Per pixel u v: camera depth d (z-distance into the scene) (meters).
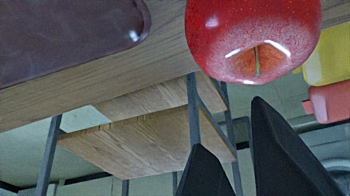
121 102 1.215
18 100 0.366
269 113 0.098
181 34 0.278
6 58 0.293
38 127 1.925
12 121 0.409
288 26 0.165
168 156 1.111
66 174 2.650
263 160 0.078
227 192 0.117
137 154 1.091
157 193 2.192
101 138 0.977
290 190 0.063
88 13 0.249
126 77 0.331
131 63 0.312
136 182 2.320
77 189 2.557
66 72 0.323
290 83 1.570
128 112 1.281
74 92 0.354
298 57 0.183
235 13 0.165
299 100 1.708
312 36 0.175
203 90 1.153
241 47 0.173
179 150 1.067
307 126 1.931
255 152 0.084
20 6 0.242
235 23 0.166
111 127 0.922
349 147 1.712
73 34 0.268
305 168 0.088
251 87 1.594
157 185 2.223
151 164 1.174
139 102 1.217
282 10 0.162
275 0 0.161
